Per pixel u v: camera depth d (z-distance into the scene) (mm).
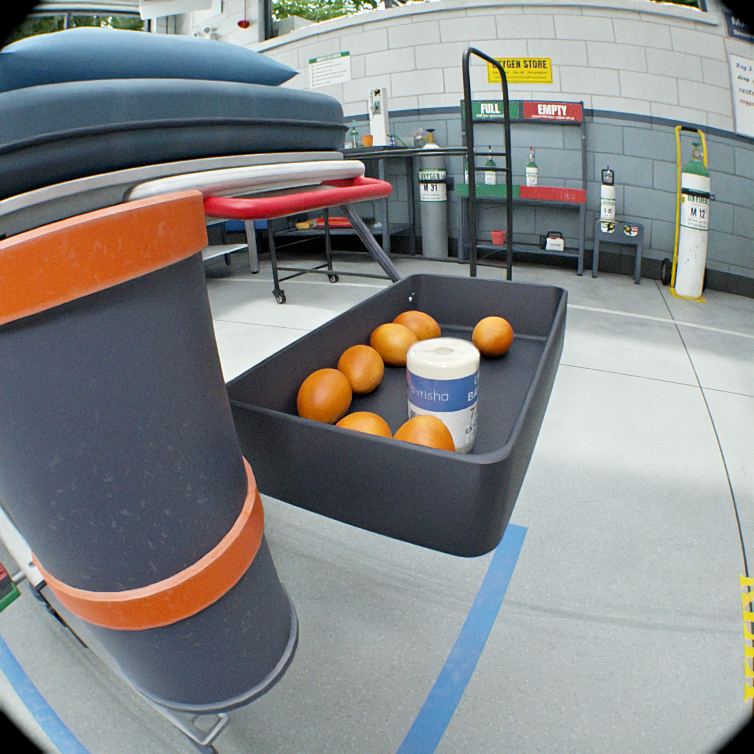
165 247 123
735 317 2094
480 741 484
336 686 596
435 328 504
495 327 465
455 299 561
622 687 517
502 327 467
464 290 551
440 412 308
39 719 421
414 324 494
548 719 499
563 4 2193
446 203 3264
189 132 275
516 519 931
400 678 607
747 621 540
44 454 109
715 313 2157
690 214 2196
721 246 2486
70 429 111
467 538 237
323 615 734
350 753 481
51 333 100
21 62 161
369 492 255
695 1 4640
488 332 463
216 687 179
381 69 3074
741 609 571
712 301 2381
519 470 261
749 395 1290
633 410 1291
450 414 308
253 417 274
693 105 2144
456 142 3118
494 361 481
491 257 3402
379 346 463
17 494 114
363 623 716
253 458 293
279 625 217
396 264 3346
